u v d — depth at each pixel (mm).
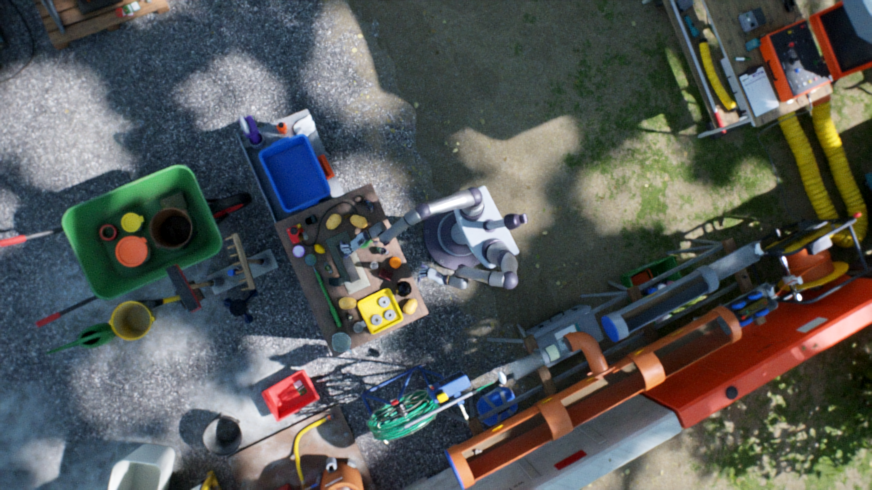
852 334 5384
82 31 4240
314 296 3797
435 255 4687
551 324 4695
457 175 4790
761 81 4406
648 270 5009
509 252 3785
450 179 4779
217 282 4117
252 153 4069
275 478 4432
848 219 4699
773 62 4348
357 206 3865
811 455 5281
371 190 3885
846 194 5331
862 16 2915
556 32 4986
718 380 4378
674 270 4432
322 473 4495
